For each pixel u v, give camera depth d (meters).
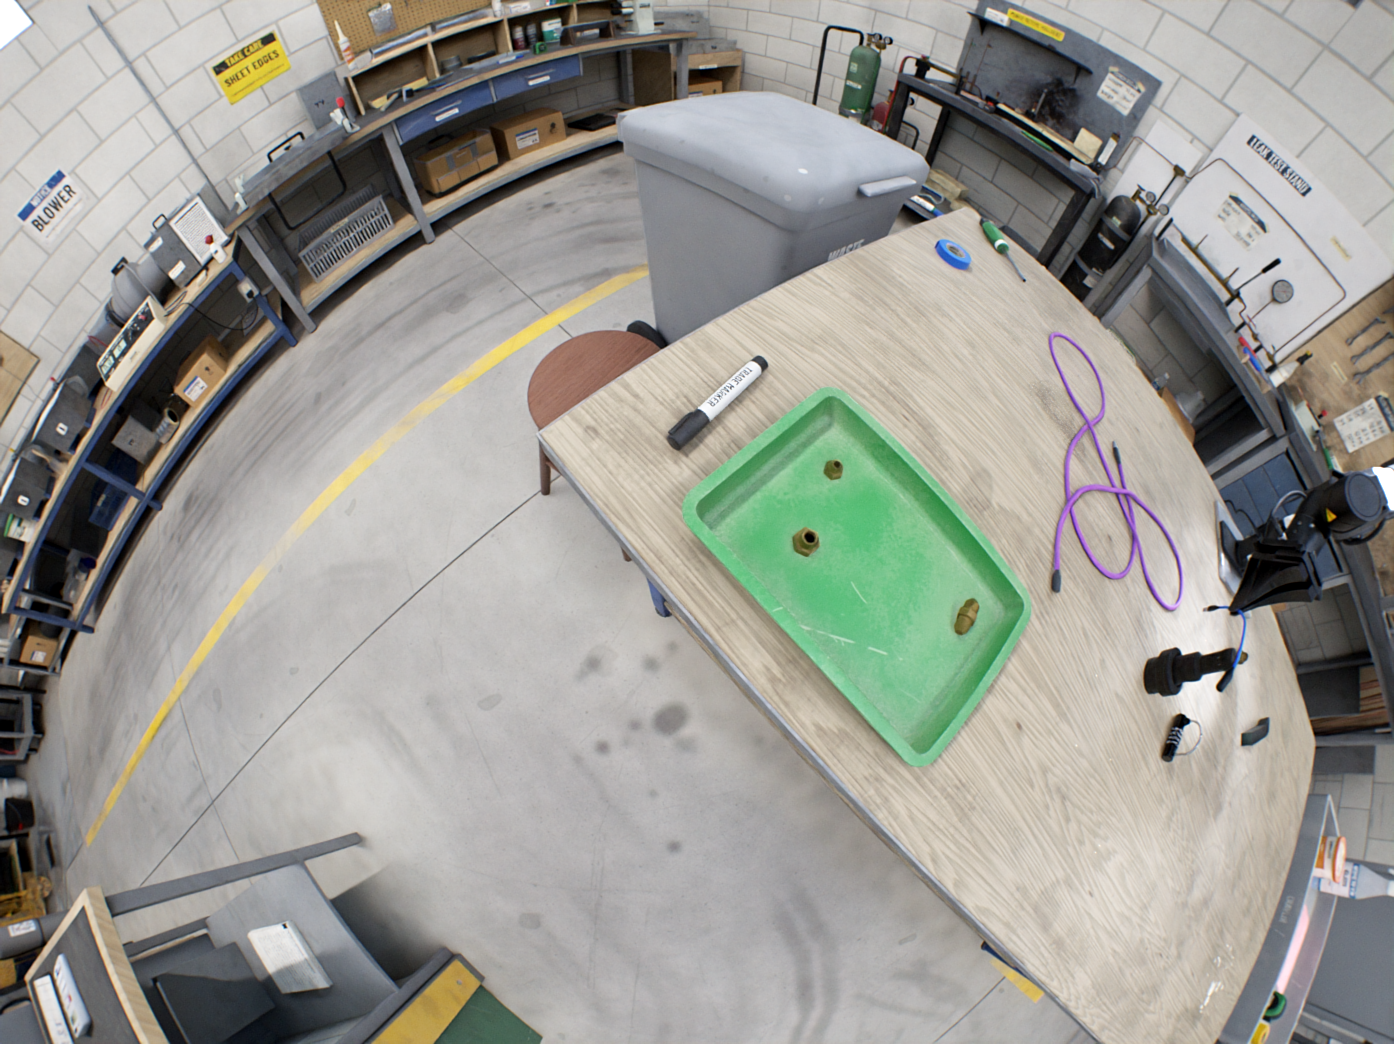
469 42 1.178
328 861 0.858
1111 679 0.331
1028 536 0.394
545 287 1.590
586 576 1.207
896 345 0.475
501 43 1.251
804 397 0.445
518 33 1.220
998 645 0.333
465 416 1.385
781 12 1.390
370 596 1.181
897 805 0.312
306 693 1.062
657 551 0.392
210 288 0.953
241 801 0.878
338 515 1.272
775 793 1.013
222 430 1.452
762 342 0.469
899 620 0.365
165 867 0.639
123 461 1.089
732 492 0.402
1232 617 0.334
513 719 1.077
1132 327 1.322
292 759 0.976
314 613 1.155
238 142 0.776
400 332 1.551
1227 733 0.265
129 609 1.094
